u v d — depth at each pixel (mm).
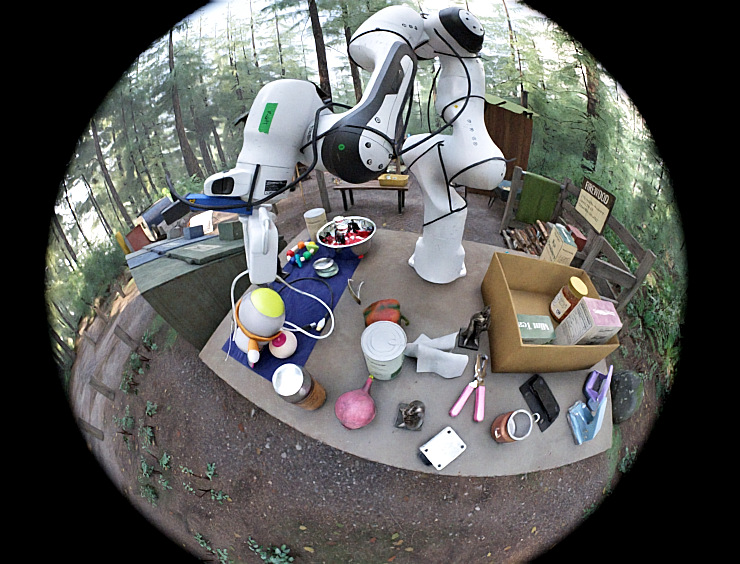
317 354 420
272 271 229
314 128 185
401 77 152
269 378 379
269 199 215
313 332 463
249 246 209
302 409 329
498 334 344
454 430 270
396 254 652
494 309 389
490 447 226
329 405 335
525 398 271
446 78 218
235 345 445
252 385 366
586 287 317
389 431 289
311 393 276
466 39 109
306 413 323
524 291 467
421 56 213
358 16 2898
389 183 2650
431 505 571
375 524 513
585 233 2290
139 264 556
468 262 590
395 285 551
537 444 191
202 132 11803
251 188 195
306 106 169
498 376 326
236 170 185
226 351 431
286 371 275
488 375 333
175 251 663
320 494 678
